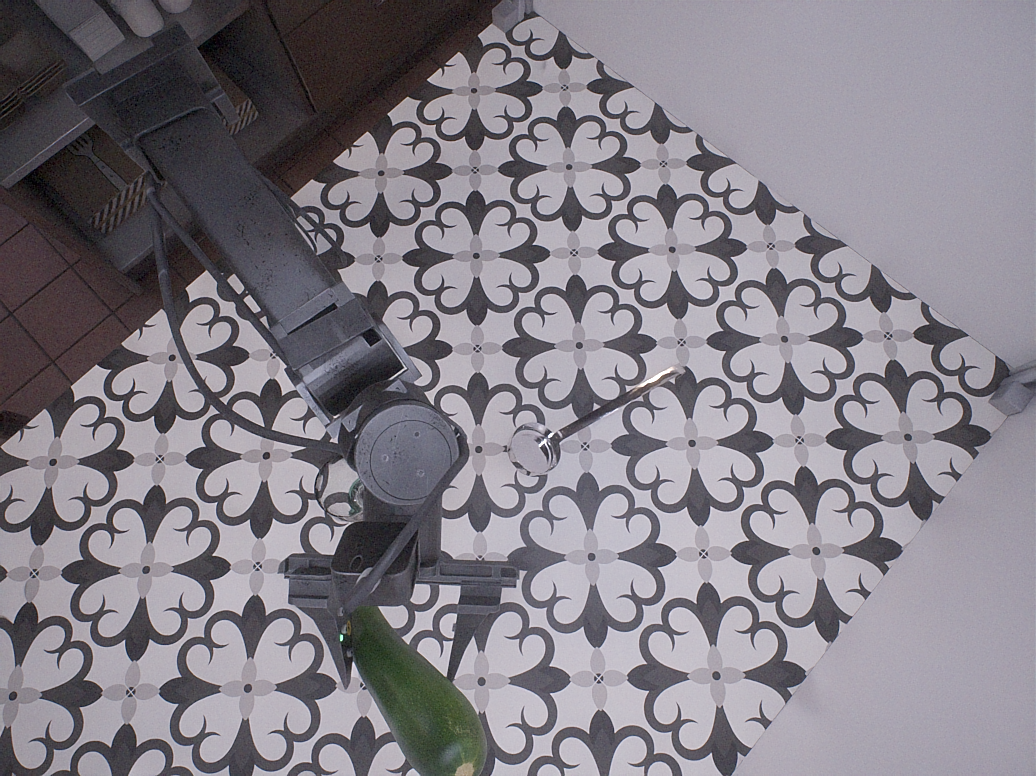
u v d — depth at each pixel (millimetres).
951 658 541
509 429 798
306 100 1741
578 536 762
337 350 424
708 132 888
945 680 527
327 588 445
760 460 783
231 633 739
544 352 824
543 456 782
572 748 702
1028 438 711
